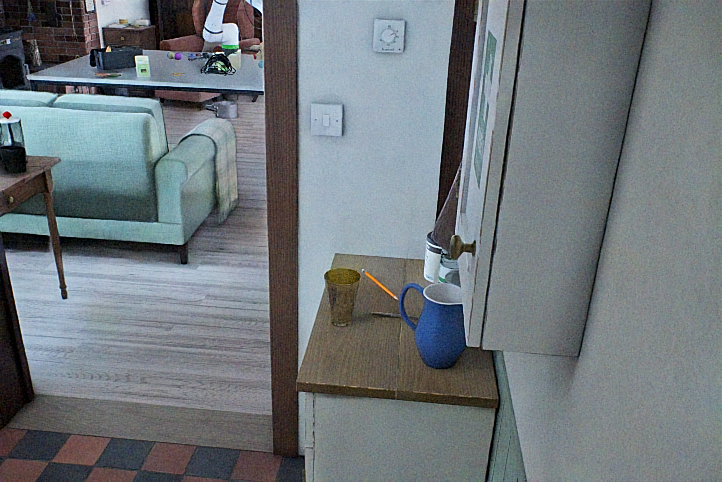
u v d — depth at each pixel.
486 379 1.404
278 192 1.954
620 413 0.641
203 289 3.480
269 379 2.784
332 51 1.787
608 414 0.677
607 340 0.697
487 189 0.727
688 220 0.517
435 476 1.462
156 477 2.256
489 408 1.374
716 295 0.462
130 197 3.555
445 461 1.442
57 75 4.409
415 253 2.009
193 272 3.653
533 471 1.012
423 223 1.966
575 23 0.647
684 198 0.528
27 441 2.393
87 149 3.453
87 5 6.741
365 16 1.742
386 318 1.620
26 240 3.957
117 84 4.369
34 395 2.632
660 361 0.553
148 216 3.596
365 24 1.750
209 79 4.468
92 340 3.005
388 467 1.464
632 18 0.641
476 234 0.786
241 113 7.063
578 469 0.771
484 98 0.890
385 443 1.438
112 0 7.290
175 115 6.881
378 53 1.777
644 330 0.594
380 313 1.627
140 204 3.568
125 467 2.293
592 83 0.669
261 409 2.603
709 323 0.470
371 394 1.369
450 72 1.775
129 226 3.634
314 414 1.442
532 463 1.024
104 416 2.532
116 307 3.280
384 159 1.897
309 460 1.485
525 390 1.120
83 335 3.040
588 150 0.697
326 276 1.567
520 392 1.163
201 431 2.474
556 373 0.910
